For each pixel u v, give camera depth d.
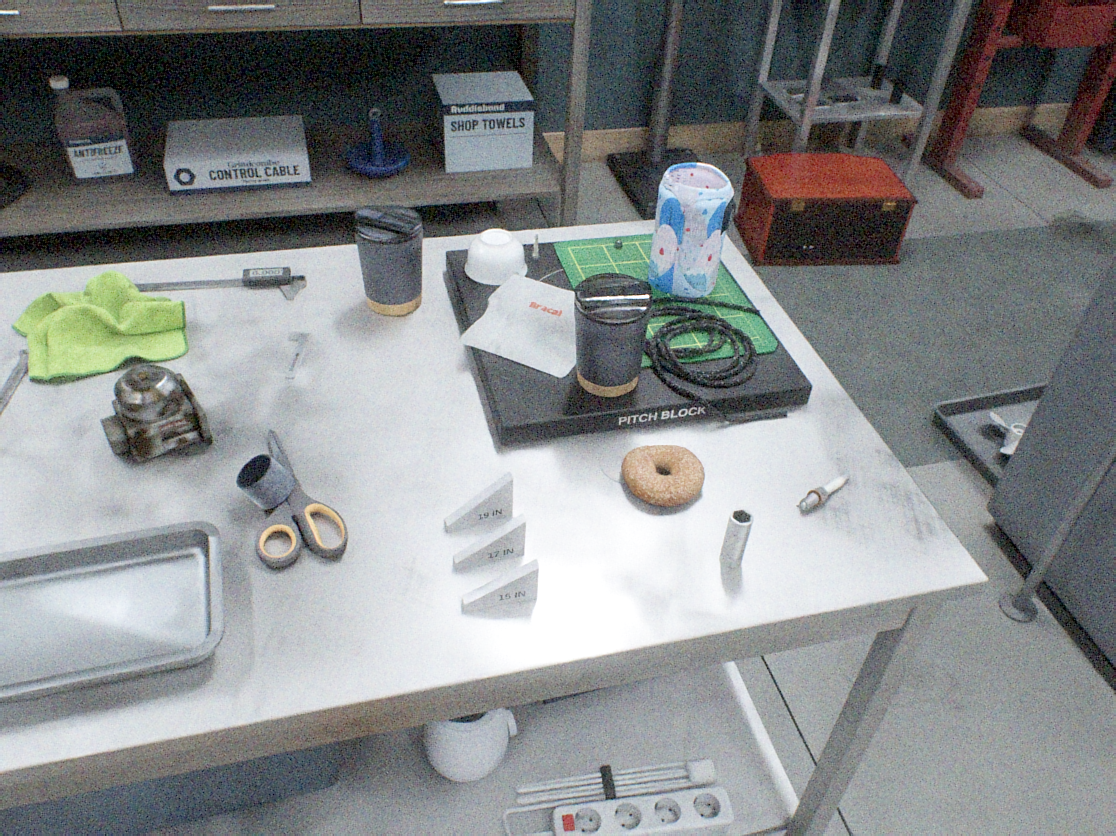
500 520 0.951
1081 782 1.710
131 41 2.872
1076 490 1.869
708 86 3.472
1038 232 3.314
